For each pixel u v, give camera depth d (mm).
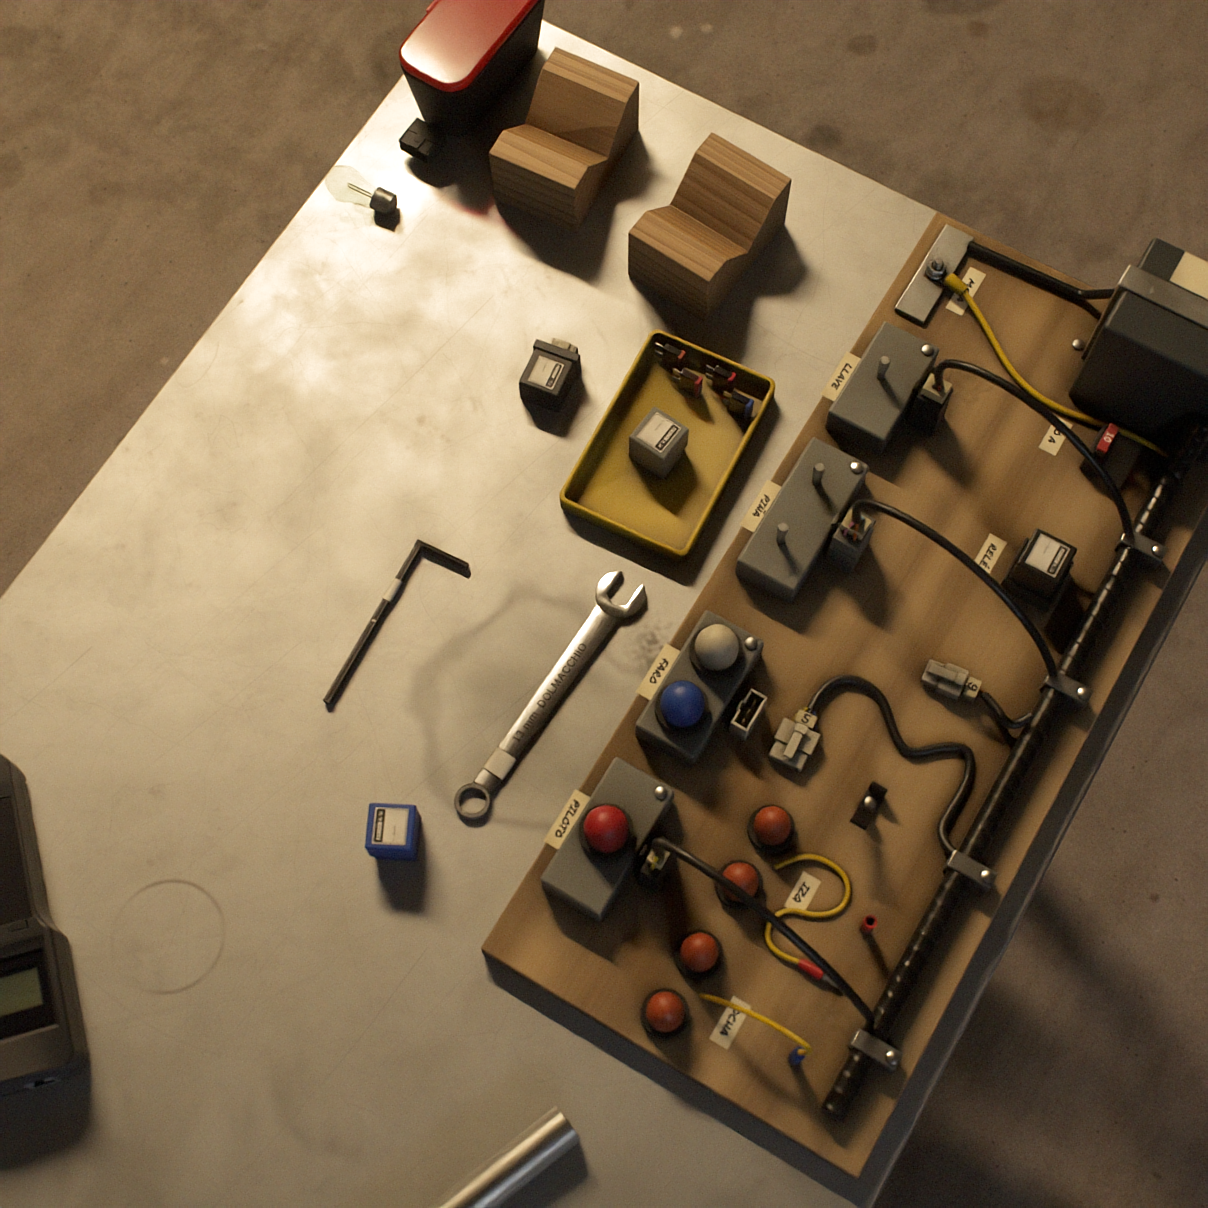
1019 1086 1761
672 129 1147
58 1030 909
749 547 1001
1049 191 2136
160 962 956
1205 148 2157
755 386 1074
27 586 1035
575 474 1042
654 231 1061
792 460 1044
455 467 1061
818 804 970
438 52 1127
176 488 1057
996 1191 1725
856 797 971
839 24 2226
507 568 1037
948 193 2136
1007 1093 1759
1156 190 2136
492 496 1054
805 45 2215
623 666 1015
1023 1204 1721
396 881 971
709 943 919
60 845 979
